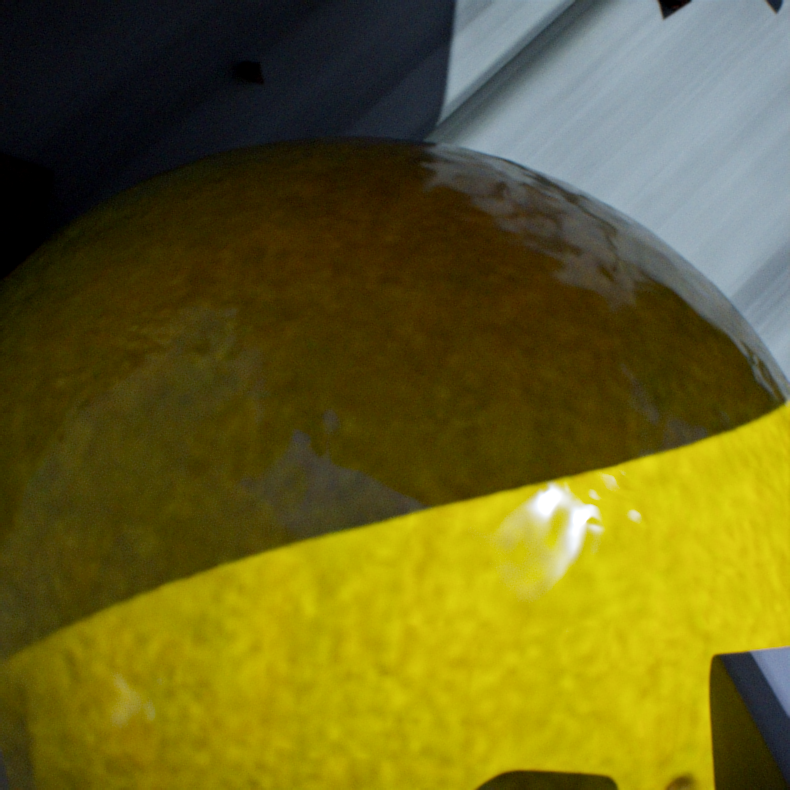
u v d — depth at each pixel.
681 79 0.209
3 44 0.163
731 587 0.123
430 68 0.189
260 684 0.117
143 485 0.121
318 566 0.117
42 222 0.169
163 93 0.173
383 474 0.118
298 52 0.180
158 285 0.129
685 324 0.131
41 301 0.135
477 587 0.117
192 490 0.120
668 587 0.121
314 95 0.182
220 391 0.122
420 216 0.130
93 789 0.121
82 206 0.170
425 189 0.133
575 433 0.121
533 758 0.117
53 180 0.168
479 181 0.136
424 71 0.189
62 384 0.127
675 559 0.121
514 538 0.118
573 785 0.118
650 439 0.123
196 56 0.174
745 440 0.129
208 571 0.118
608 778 0.119
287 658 0.116
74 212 0.170
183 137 0.175
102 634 0.120
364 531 0.117
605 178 0.206
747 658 0.103
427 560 0.117
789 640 0.127
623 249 0.135
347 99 0.184
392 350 0.122
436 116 0.191
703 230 0.216
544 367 0.123
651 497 0.122
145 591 0.119
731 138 0.216
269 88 0.179
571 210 0.136
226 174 0.138
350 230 0.129
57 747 0.122
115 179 0.172
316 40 0.181
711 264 0.218
